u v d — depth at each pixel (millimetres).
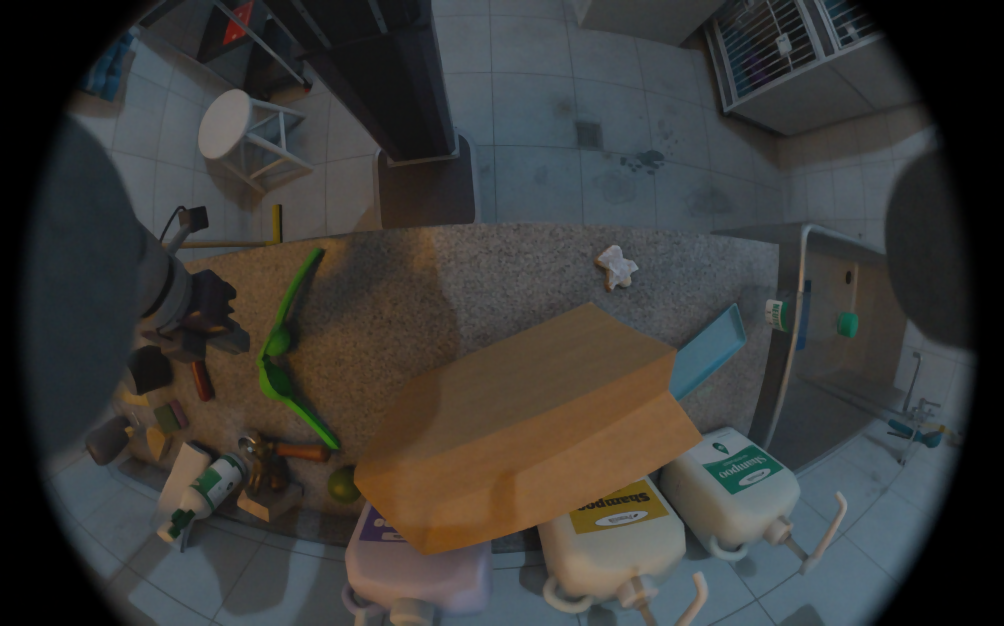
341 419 439
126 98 315
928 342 424
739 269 427
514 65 1091
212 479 359
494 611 325
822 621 132
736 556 266
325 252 384
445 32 1027
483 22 1023
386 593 238
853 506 289
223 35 539
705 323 443
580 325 363
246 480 461
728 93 992
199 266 367
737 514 291
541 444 238
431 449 224
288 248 378
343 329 409
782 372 492
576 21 1035
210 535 351
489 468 235
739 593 259
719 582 295
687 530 427
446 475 228
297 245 379
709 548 302
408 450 233
